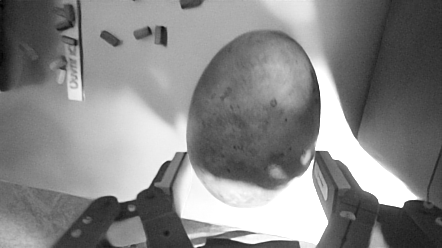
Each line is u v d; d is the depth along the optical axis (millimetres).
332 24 159
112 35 177
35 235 1400
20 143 213
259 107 109
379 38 158
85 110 197
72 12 177
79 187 216
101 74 188
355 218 92
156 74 183
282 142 112
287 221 196
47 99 200
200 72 178
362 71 164
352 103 169
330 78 167
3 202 1374
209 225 1231
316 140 128
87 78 191
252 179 119
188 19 171
